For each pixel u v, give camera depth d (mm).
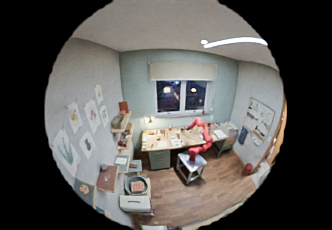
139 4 267
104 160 924
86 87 721
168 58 1801
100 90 1015
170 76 1886
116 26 496
